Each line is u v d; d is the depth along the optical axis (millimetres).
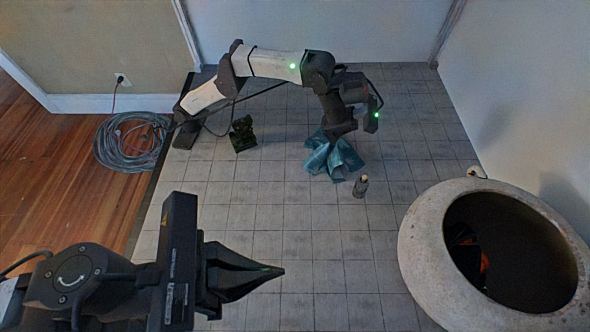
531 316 419
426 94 1074
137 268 301
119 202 1710
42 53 1747
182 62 1785
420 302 526
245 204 815
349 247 736
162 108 2110
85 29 1607
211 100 792
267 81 1138
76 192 1758
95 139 1999
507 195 545
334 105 665
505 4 775
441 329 624
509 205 615
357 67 1180
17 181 1814
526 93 705
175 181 866
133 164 1877
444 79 1101
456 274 457
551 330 411
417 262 498
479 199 649
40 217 1662
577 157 576
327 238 751
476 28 902
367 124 659
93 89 1990
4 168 1878
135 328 602
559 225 502
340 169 857
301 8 1008
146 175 1822
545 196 651
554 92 627
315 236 755
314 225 773
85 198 1731
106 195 1741
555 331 411
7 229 1621
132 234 771
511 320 419
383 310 648
